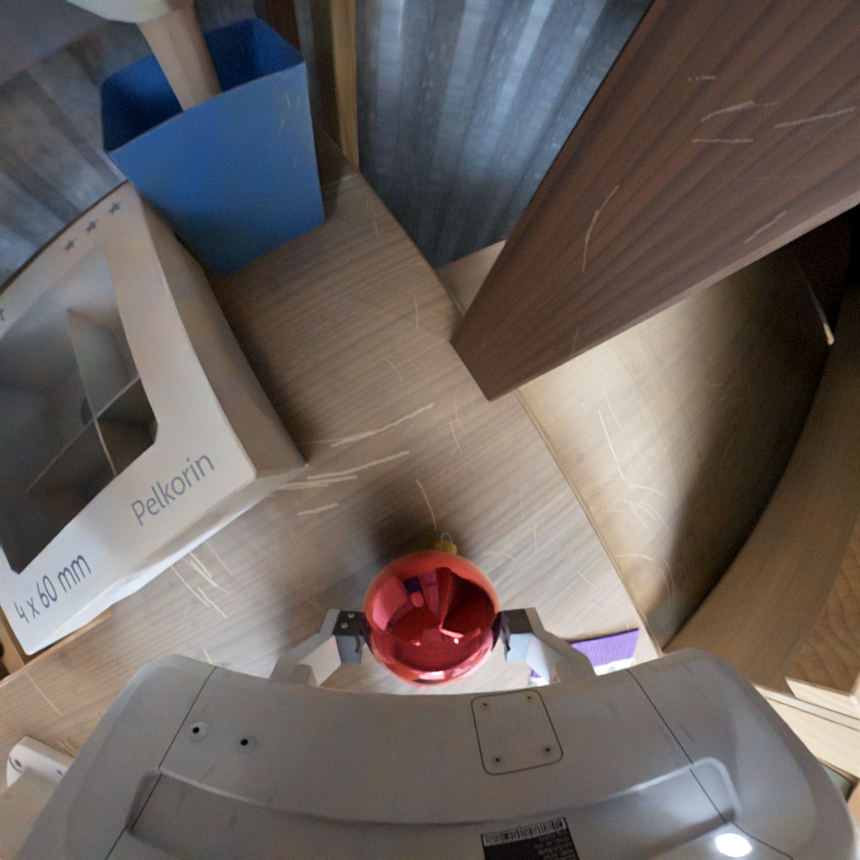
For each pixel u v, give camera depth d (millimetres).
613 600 166
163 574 127
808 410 356
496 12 197
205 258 132
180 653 121
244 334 152
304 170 121
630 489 266
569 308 78
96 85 95
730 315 331
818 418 268
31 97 71
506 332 113
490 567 158
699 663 67
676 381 293
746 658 129
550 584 161
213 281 152
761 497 303
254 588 136
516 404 171
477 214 660
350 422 156
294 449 142
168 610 124
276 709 61
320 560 144
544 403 261
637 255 51
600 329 72
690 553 271
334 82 161
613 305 64
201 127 70
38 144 97
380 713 65
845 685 53
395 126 323
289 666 84
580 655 90
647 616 253
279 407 151
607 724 56
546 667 98
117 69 99
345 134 215
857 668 54
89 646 106
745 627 154
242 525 140
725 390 308
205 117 68
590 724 58
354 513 150
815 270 459
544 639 101
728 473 294
